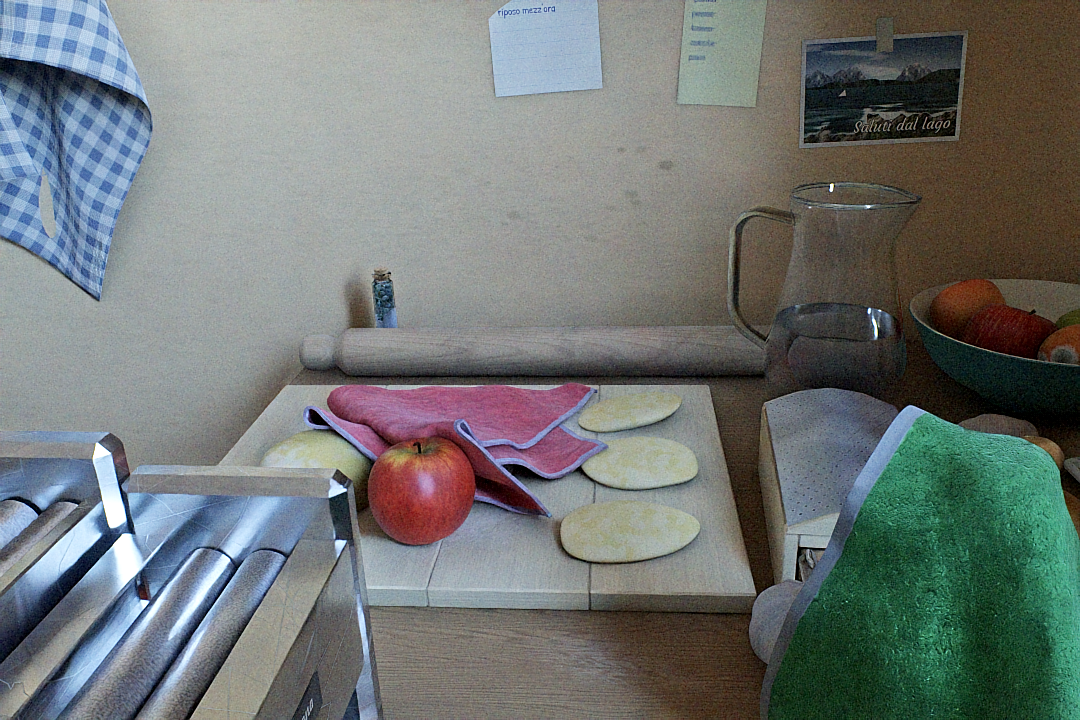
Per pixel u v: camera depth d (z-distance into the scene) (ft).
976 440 1.027
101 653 1.200
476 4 2.825
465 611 1.733
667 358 2.691
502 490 2.025
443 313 3.223
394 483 1.772
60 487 1.251
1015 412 2.446
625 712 1.471
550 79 2.880
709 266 3.064
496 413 2.328
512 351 2.729
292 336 3.316
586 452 2.129
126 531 1.285
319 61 2.938
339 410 2.269
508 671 1.573
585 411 2.395
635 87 2.871
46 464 1.239
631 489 2.039
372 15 2.868
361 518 1.975
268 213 3.149
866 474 1.078
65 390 3.500
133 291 3.312
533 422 2.322
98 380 3.468
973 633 0.988
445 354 2.748
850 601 1.117
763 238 3.010
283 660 1.009
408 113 2.973
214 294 3.284
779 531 1.713
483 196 3.051
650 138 2.926
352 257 3.179
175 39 2.957
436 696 1.521
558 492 2.049
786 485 1.766
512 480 1.863
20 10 2.606
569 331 2.742
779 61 2.799
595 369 2.731
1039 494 0.966
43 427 3.574
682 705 1.481
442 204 3.076
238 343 3.349
